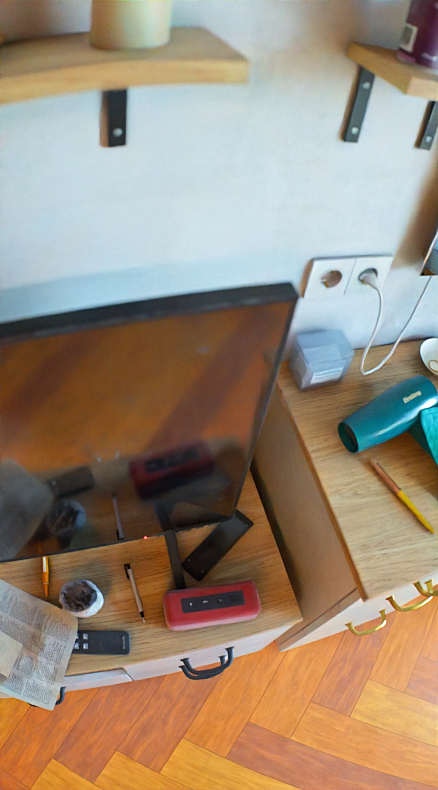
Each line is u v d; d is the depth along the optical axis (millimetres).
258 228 687
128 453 642
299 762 1118
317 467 824
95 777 1034
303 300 838
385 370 968
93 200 574
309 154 603
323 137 584
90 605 817
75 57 324
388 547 750
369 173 650
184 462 704
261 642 1049
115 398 544
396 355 996
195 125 529
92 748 1088
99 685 1088
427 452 838
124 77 325
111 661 812
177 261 695
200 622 821
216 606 833
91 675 963
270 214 672
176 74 336
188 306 471
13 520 706
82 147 509
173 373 539
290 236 715
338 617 891
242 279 760
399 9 435
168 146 543
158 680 1239
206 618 822
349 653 1332
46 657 784
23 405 506
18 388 483
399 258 815
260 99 519
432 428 821
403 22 452
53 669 780
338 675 1288
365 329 955
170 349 506
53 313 449
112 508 760
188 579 926
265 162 598
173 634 858
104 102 471
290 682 1269
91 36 338
